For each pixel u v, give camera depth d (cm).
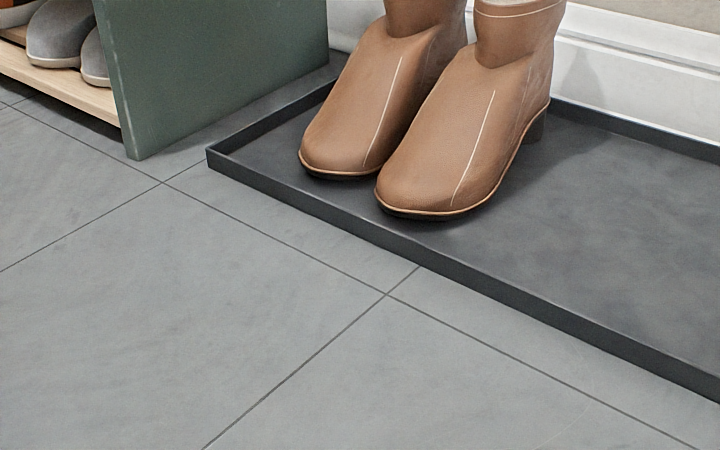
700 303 67.7
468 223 78.2
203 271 73.9
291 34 102.6
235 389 61.9
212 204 83.0
